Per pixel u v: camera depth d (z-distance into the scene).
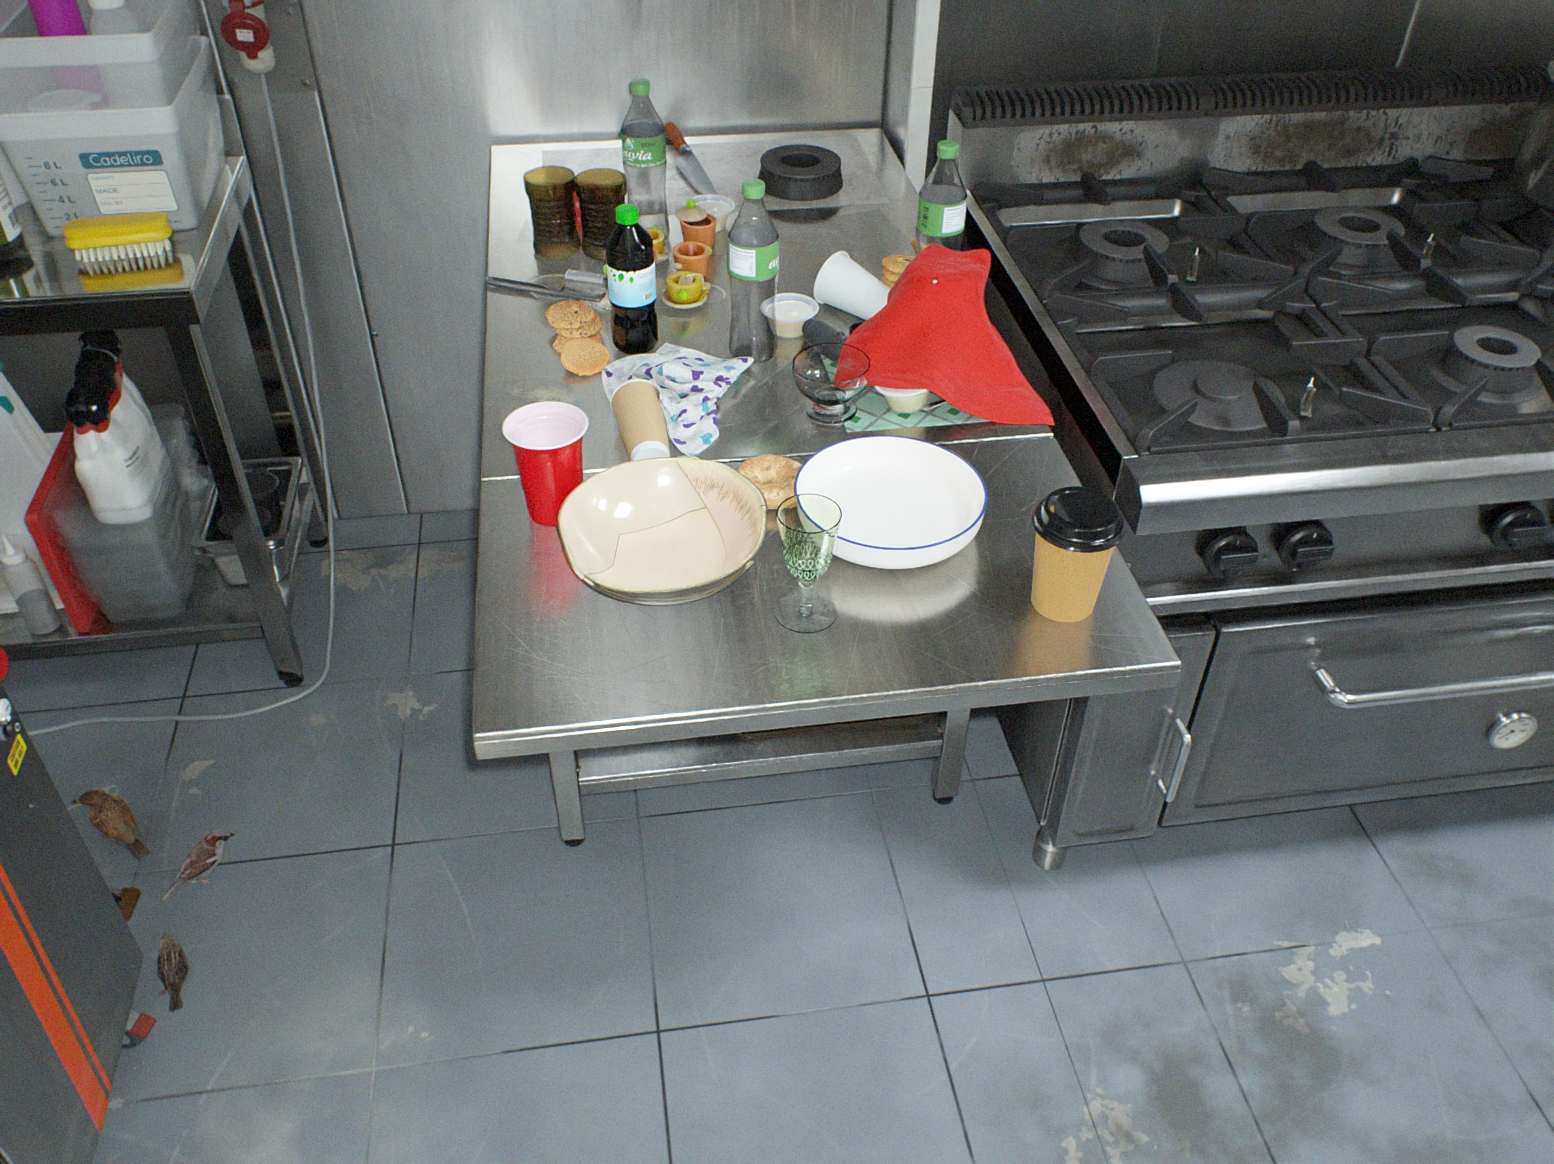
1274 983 2.009
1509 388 1.799
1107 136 2.168
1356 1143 1.816
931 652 1.359
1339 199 2.268
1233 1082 1.883
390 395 2.685
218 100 2.217
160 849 2.175
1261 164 2.245
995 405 1.705
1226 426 1.736
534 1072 1.881
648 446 1.559
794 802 2.271
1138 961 2.035
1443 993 1.999
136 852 2.161
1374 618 1.781
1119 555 1.485
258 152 2.333
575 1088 1.863
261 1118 1.823
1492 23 2.345
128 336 2.515
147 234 1.965
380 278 2.519
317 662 2.522
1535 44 2.384
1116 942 2.061
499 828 2.219
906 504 1.537
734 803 2.267
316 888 2.120
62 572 2.234
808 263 2.028
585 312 1.840
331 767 2.318
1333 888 2.147
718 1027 1.939
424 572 2.732
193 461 2.712
